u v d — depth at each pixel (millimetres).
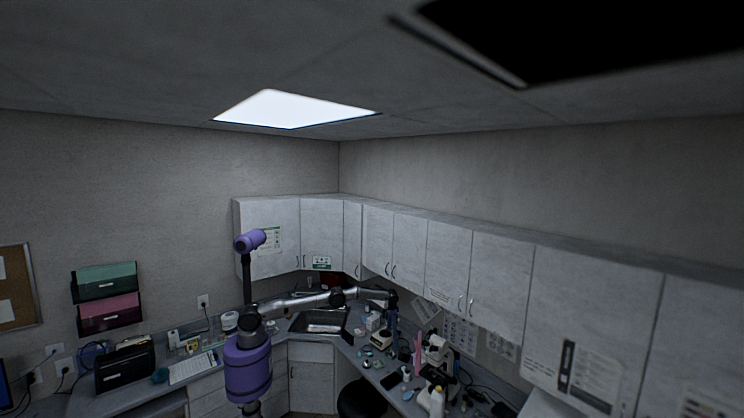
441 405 1514
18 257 1619
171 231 2145
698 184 1099
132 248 1994
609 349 1104
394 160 2444
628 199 1266
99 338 1930
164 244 2125
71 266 1788
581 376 1185
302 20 455
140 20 469
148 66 714
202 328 2369
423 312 2288
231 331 2266
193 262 2278
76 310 1831
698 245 1110
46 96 1145
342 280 2967
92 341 1827
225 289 2483
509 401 1750
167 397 1832
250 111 1417
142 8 430
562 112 1105
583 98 878
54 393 1763
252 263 2341
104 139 1819
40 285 1703
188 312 2300
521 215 1641
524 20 451
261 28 487
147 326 2116
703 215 1094
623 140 1264
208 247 2342
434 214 1981
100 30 511
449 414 1643
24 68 760
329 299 1810
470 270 1571
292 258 2597
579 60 606
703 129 1078
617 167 1287
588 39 507
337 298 1819
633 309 1039
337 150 3118
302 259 2651
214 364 1958
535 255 1296
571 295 1194
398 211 2051
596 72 675
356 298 1894
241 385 1628
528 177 1594
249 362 1625
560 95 854
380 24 467
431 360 1681
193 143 2169
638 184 1236
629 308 1048
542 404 1360
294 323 2502
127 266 1960
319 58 622
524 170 1608
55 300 1757
